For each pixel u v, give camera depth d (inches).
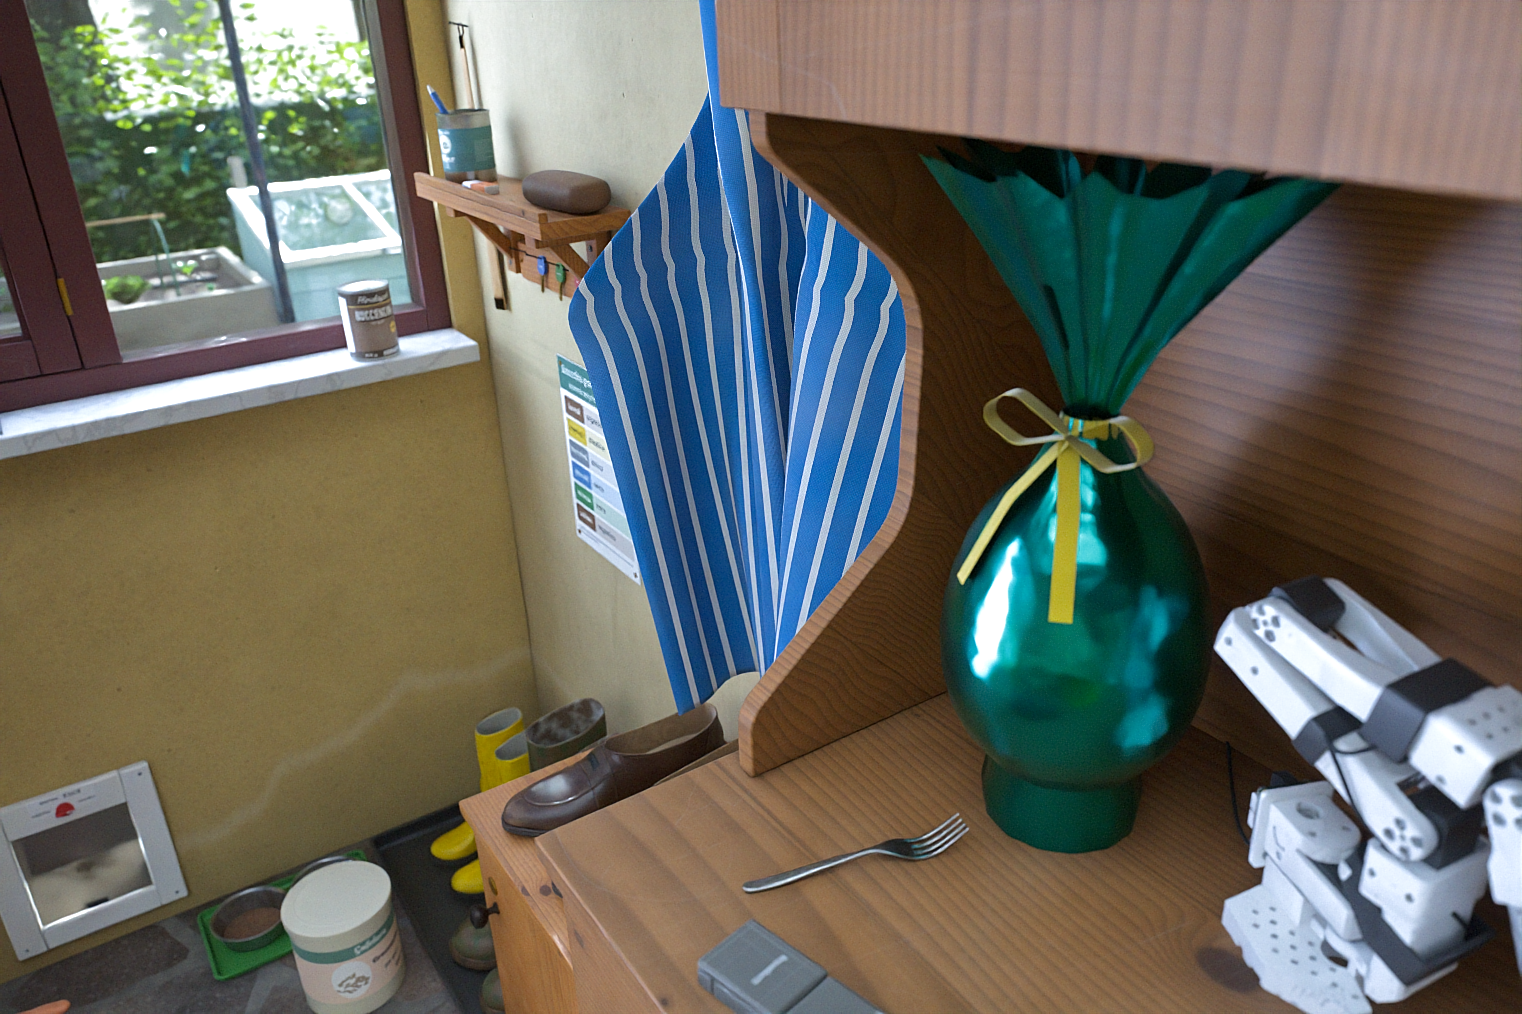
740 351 45.07
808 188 26.81
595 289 42.26
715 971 24.83
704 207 42.80
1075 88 17.26
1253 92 14.92
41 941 72.82
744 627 52.06
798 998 24.15
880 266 38.70
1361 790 22.21
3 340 62.57
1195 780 31.13
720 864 28.89
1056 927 26.57
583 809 54.93
